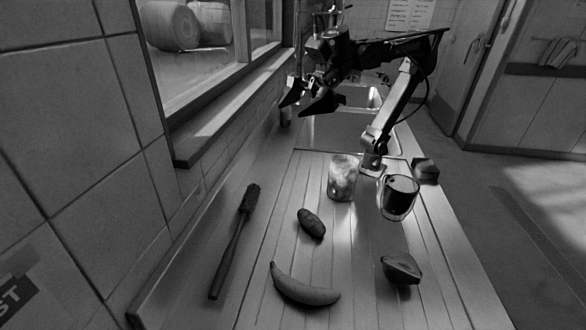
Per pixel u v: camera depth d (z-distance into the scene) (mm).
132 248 395
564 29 2228
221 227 662
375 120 829
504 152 2874
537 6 2174
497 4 2471
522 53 2367
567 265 1663
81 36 281
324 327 472
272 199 760
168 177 467
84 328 327
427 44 724
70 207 290
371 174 879
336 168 718
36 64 241
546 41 2292
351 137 1453
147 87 389
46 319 274
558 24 2217
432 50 722
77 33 276
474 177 2488
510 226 1947
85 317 325
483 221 1984
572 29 2220
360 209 743
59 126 268
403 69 784
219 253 595
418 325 480
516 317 1378
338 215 720
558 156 2806
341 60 588
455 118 3097
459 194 2258
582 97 2482
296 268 574
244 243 621
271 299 513
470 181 2430
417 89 4162
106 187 335
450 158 2783
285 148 1022
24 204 244
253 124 955
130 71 353
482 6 2727
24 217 245
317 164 940
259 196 770
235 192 771
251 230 656
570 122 2617
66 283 295
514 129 2737
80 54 282
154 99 407
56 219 276
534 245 1798
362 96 1841
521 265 1656
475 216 2029
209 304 495
